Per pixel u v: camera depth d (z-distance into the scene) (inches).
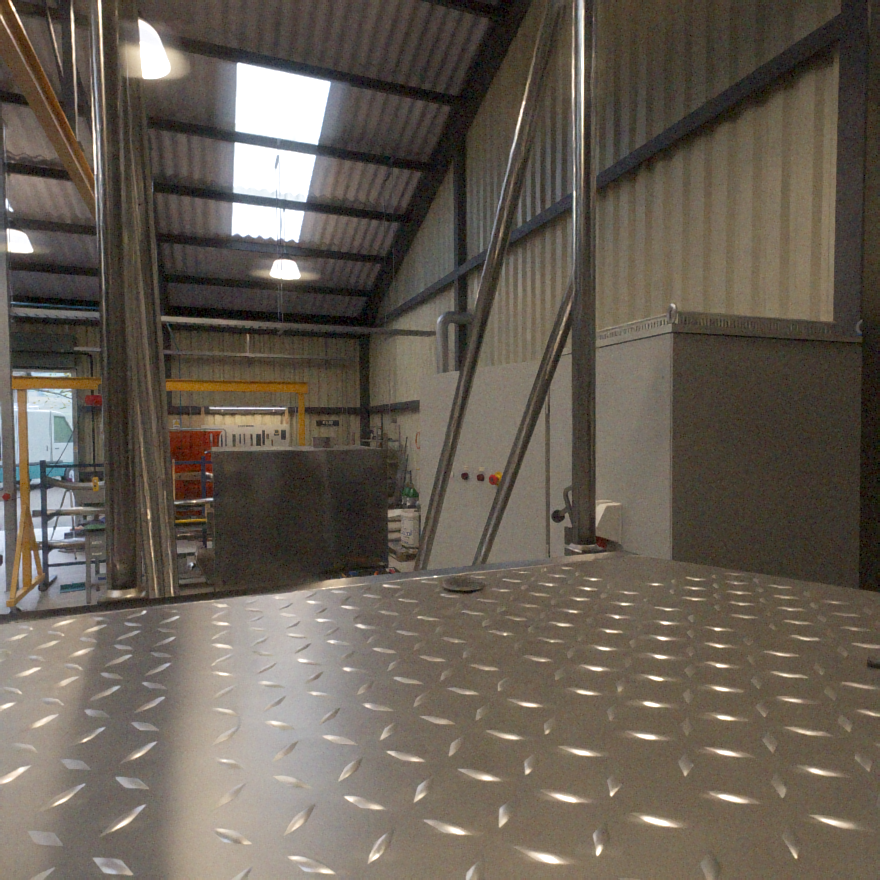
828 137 133.13
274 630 21.85
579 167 36.25
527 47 251.95
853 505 68.35
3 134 295.23
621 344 65.51
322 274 444.03
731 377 61.32
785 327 68.43
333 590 26.93
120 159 27.25
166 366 456.28
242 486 144.56
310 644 20.40
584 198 36.19
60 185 329.11
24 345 413.58
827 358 66.23
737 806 11.66
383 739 14.17
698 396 59.83
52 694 16.85
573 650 19.53
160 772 12.95
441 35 271.54
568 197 217.39
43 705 16.19
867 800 11.86
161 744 14.09
